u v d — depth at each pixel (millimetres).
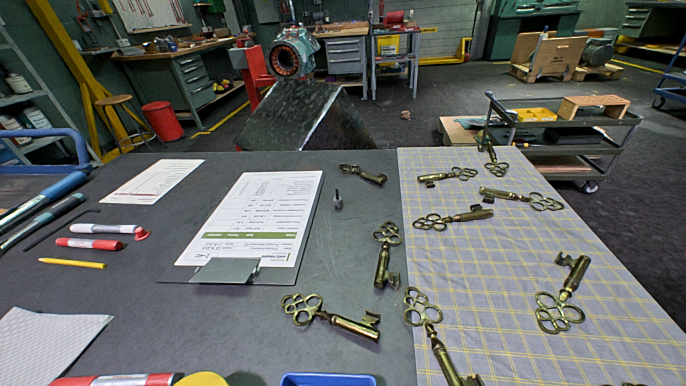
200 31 4400
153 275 432
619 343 299
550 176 1734
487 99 3568
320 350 319
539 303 338
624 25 4863
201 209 571
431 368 292
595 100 1512
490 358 296
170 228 527
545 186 544
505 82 4167
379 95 4090
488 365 291
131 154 840
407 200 540
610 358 287
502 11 5044
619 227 1547
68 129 810
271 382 295
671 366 278
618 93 3386
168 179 689
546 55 3782
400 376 291
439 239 447
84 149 820
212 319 362
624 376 274
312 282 399
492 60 5496
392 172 638
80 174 691
